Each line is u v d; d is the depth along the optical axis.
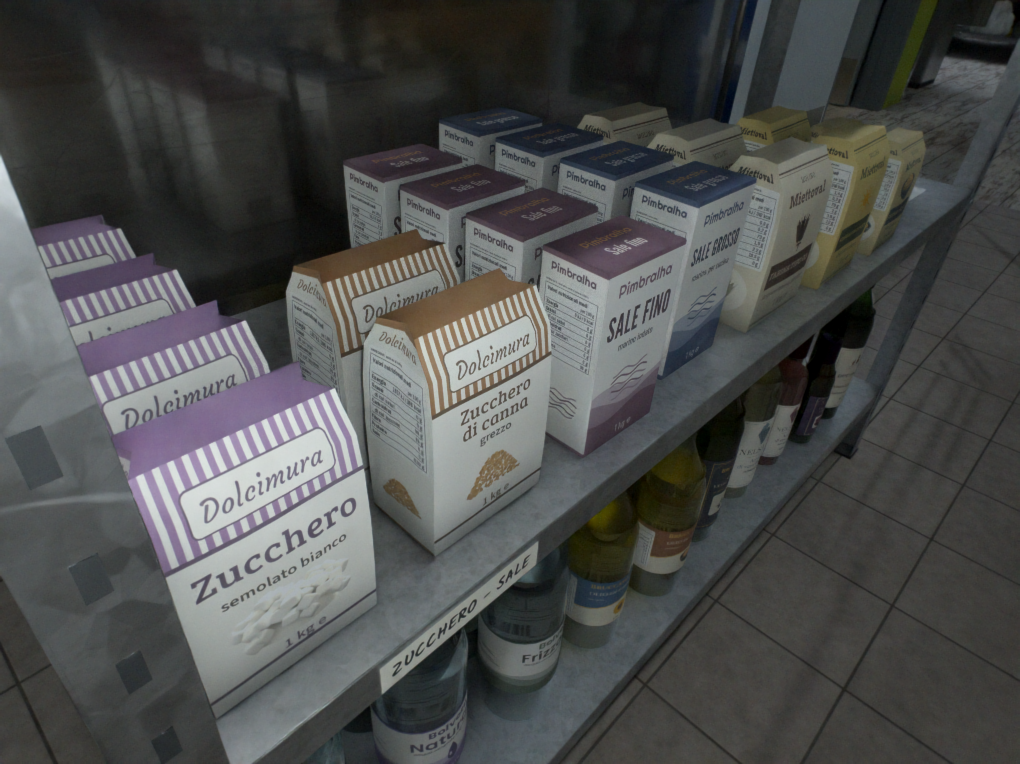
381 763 0.628
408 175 0.560
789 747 0.885
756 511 1.011
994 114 1.031
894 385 1.602
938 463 1.373
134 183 0.584
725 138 0.681
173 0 0.548
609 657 0.800
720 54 1.189
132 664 0.235
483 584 0.413
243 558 0.294
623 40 0.979
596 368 0.457
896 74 3.982
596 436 0.503
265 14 0.603
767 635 1.020
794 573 1.120
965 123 3.838
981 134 1.051
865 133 0.710
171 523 0.265
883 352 1.277
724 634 1.018
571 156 0.582
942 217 0.983
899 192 0.809
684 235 0.521
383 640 0.372
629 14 0.964
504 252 0.477
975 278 2.122
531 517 0.453
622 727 0.894
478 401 0.377
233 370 0.352
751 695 0.940
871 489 1.299
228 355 0.351
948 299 1.993
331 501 0.320
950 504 1.276
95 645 0.221
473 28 0.774
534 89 0.888
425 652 0.393
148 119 0.571
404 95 0.744
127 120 0.560
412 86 0.747
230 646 0.313
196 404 0.297
